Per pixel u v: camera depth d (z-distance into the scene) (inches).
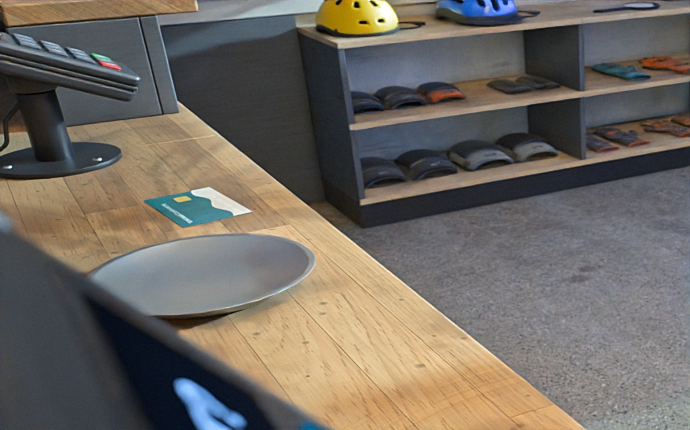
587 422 75.87
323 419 19.93
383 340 23.14
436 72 125.69
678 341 88.22
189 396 4.93
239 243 27.96
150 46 41.91
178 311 24.48
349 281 26.34
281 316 24.39
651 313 93.60
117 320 5.25
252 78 113.47
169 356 5.38
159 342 5.50
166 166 36.22
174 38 107.36
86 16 40.19
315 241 29.08
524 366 84.21
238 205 32.02
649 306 95.03
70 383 3.94
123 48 41.41
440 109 114.33
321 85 112.33
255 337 23.34
